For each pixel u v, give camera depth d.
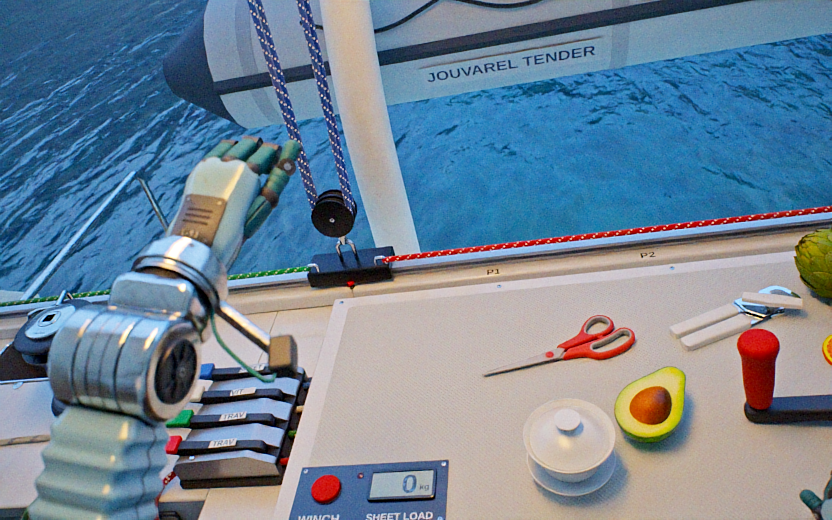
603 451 0.677
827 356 0.781
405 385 0.895
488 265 1.095
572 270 1.052
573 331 0.911
